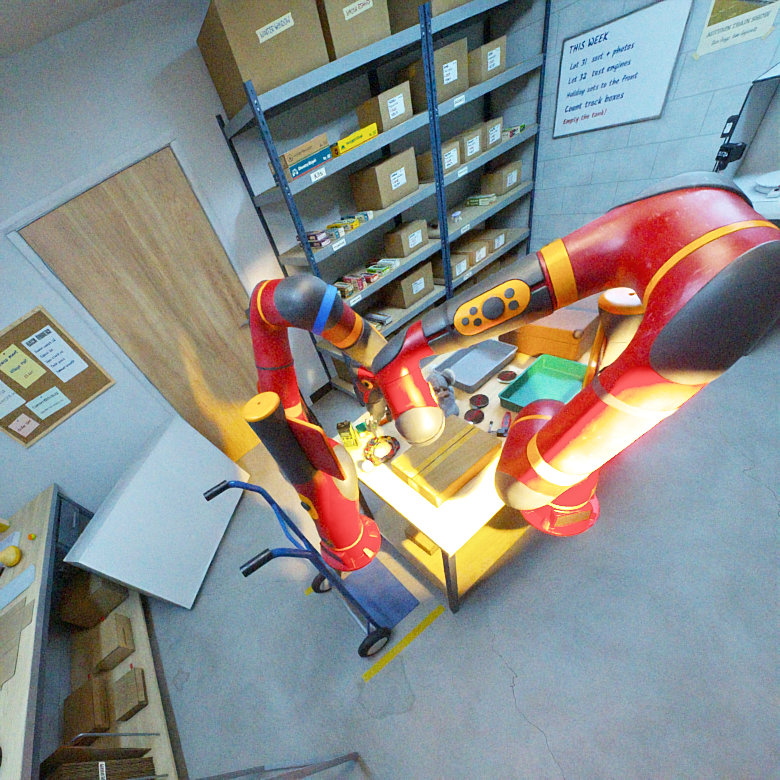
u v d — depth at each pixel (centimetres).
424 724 133.1
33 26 111.7
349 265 257.0
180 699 178.0
